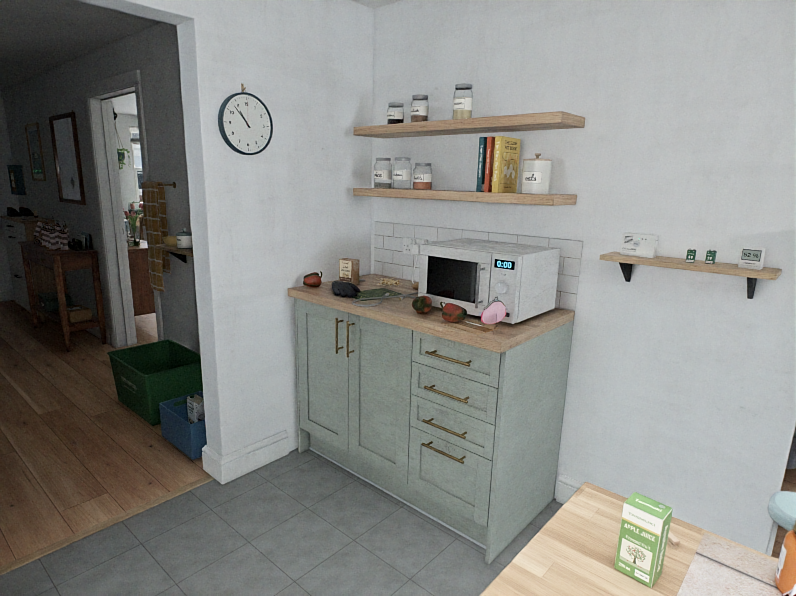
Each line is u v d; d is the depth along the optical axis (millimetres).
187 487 2374
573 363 2191
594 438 2182
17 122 5216
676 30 1741
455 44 2325
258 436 2540
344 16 2480
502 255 1855
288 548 2002
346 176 2672
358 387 2290
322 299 2298
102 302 4287
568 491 2288
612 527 791
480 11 2216
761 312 1709
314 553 1978
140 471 2501
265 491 2363
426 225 2609
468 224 2436
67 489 2346
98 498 2285
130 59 3251
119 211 4109
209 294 2227
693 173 1776
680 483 1974
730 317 1772
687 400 1909
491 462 1855
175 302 3388
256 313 2402
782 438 1727
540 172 1983
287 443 2669
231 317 2304
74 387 3468
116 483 2399
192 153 2127
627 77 1867
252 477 2471
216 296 2230
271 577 1855
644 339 1977
